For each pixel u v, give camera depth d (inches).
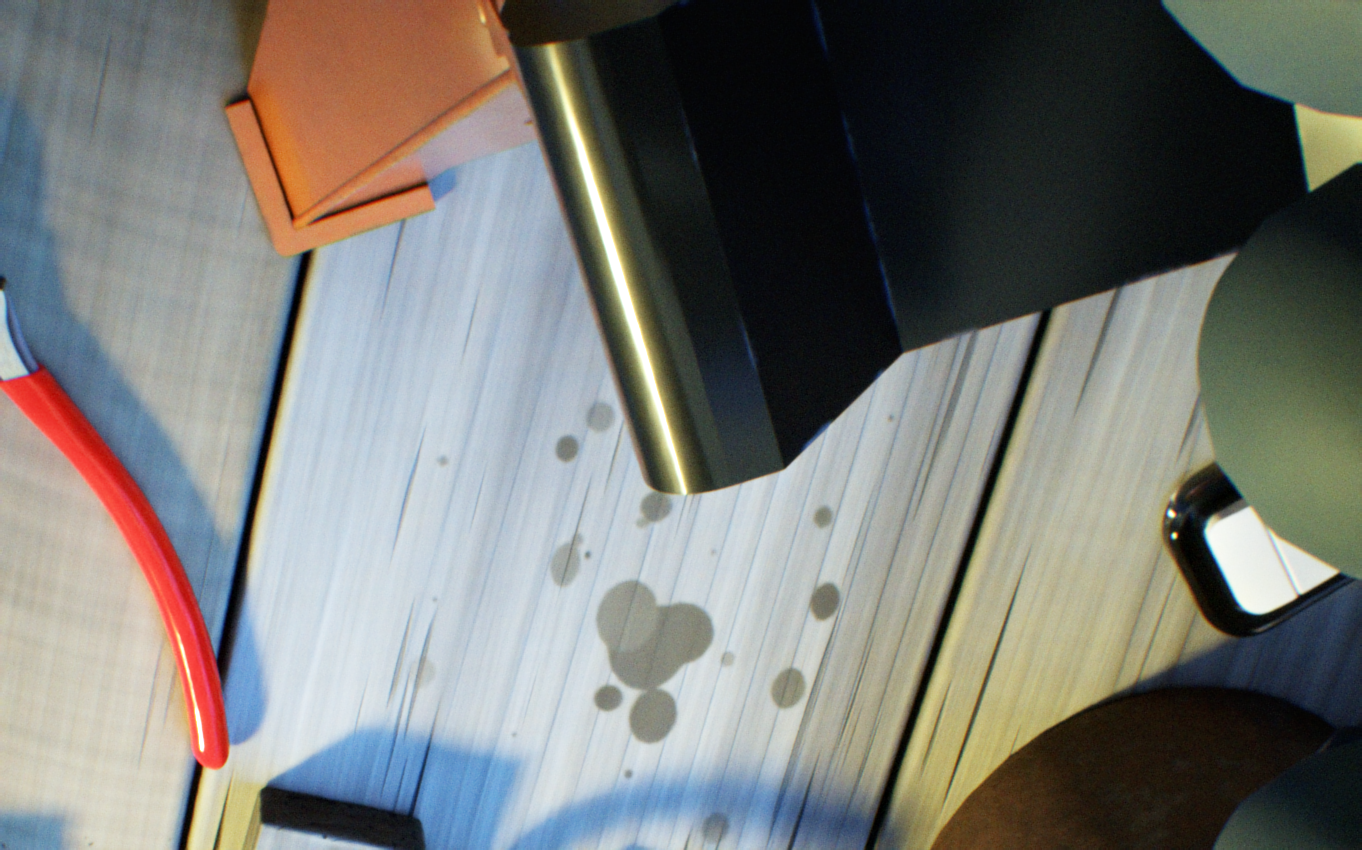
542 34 8.67
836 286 9.48
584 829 28.20
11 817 27.38
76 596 26.20
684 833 28.36
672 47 8.54
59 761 27.11
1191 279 25.74
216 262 24.63
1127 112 9.49
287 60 22.37
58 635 26.40
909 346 9.88
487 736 27.52
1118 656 27.84
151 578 25.82
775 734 27.87
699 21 8.64
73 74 23.55
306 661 26.86
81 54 23.47
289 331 25.72
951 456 26.46
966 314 9.84
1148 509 27.00
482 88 18.76
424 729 27.40
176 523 25.93
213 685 26.50
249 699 27.01
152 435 25.44
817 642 27.37
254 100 23.73
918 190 9.57
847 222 9.49
